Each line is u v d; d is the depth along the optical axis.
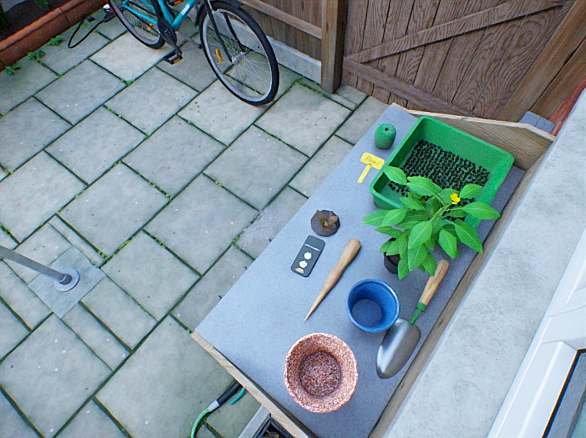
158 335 1.632
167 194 1.975
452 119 0.984
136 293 1.725
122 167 2.066
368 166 0.982
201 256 1.803
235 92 2.251
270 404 0.656
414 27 1.675
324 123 2.175
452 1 1.484
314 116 2.202
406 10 1.637
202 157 2.084
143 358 1.590
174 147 2.122
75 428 1.472
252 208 1.921
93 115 2.256
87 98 2.326
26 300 1.724
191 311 1.678
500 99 1.679
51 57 2.516
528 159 0.929
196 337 0.793
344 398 0.627
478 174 0.947
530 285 0.582
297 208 1.912
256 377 0.750
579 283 0.528
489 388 0.516
